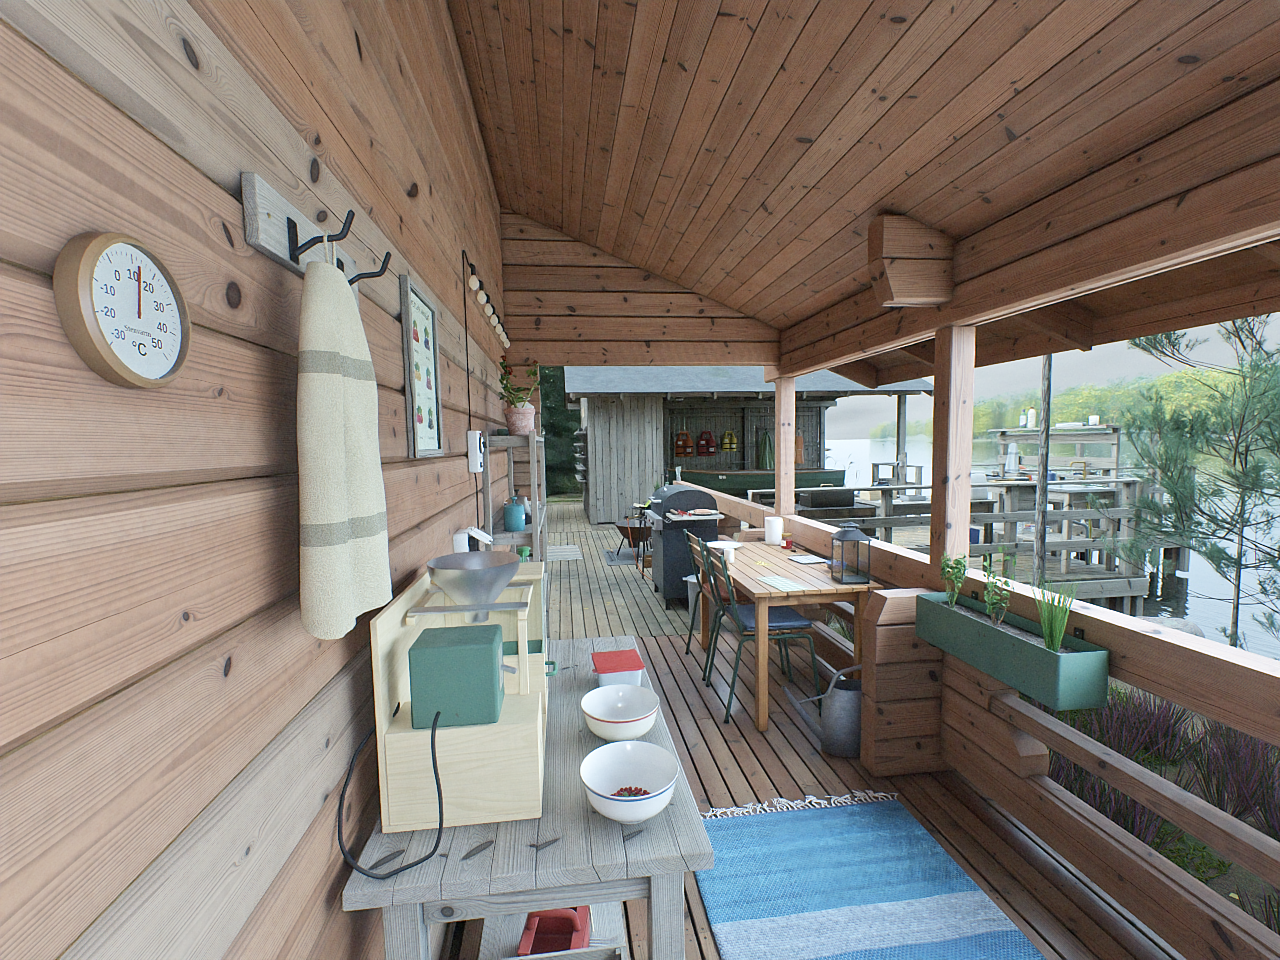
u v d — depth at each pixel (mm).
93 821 421
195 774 537
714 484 11422
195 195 562
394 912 855
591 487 9916
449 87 1984
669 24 1717
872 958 1544
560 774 1081
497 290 3383
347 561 698
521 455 3829
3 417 362
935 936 1608
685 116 2109
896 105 1694
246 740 623
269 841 665
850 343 3036
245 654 626
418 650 908
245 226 648
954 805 2190
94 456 432
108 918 444
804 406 13705
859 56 1577
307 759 767
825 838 2012
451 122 2003
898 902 1728
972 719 2199
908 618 2328
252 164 671
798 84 1757
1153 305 2524
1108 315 2727
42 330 391
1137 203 1521
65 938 395
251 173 644
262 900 665
